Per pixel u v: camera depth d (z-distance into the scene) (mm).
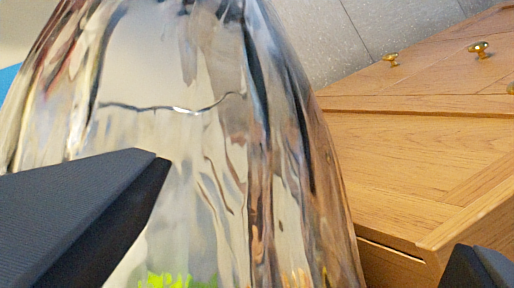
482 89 797
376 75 1146
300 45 1300
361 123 875
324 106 1045
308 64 1299
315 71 1303
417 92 904
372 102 946
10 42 376
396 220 506
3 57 372
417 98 870
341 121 929
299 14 1314
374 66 1247
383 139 762
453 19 1495
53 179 50
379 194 573
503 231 445
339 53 1337
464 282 60
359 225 527
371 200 566
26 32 381
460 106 755
